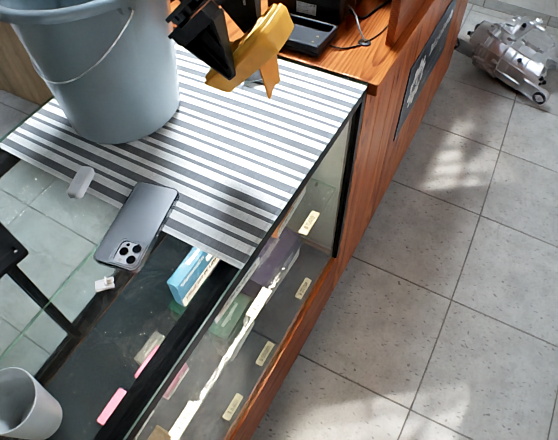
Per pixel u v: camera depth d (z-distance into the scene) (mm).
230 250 618
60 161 731
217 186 687
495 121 2170
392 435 1332
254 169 706
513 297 1596
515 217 1813
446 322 1549
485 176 1951
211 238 631
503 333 1514
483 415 1353
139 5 565
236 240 628
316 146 733
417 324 1549
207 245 624
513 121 2170
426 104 1976
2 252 614
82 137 764
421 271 1675
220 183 691
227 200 670
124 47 593
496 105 2245
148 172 709
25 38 568
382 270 1682
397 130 1409
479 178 1945
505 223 1796
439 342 1506
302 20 934
